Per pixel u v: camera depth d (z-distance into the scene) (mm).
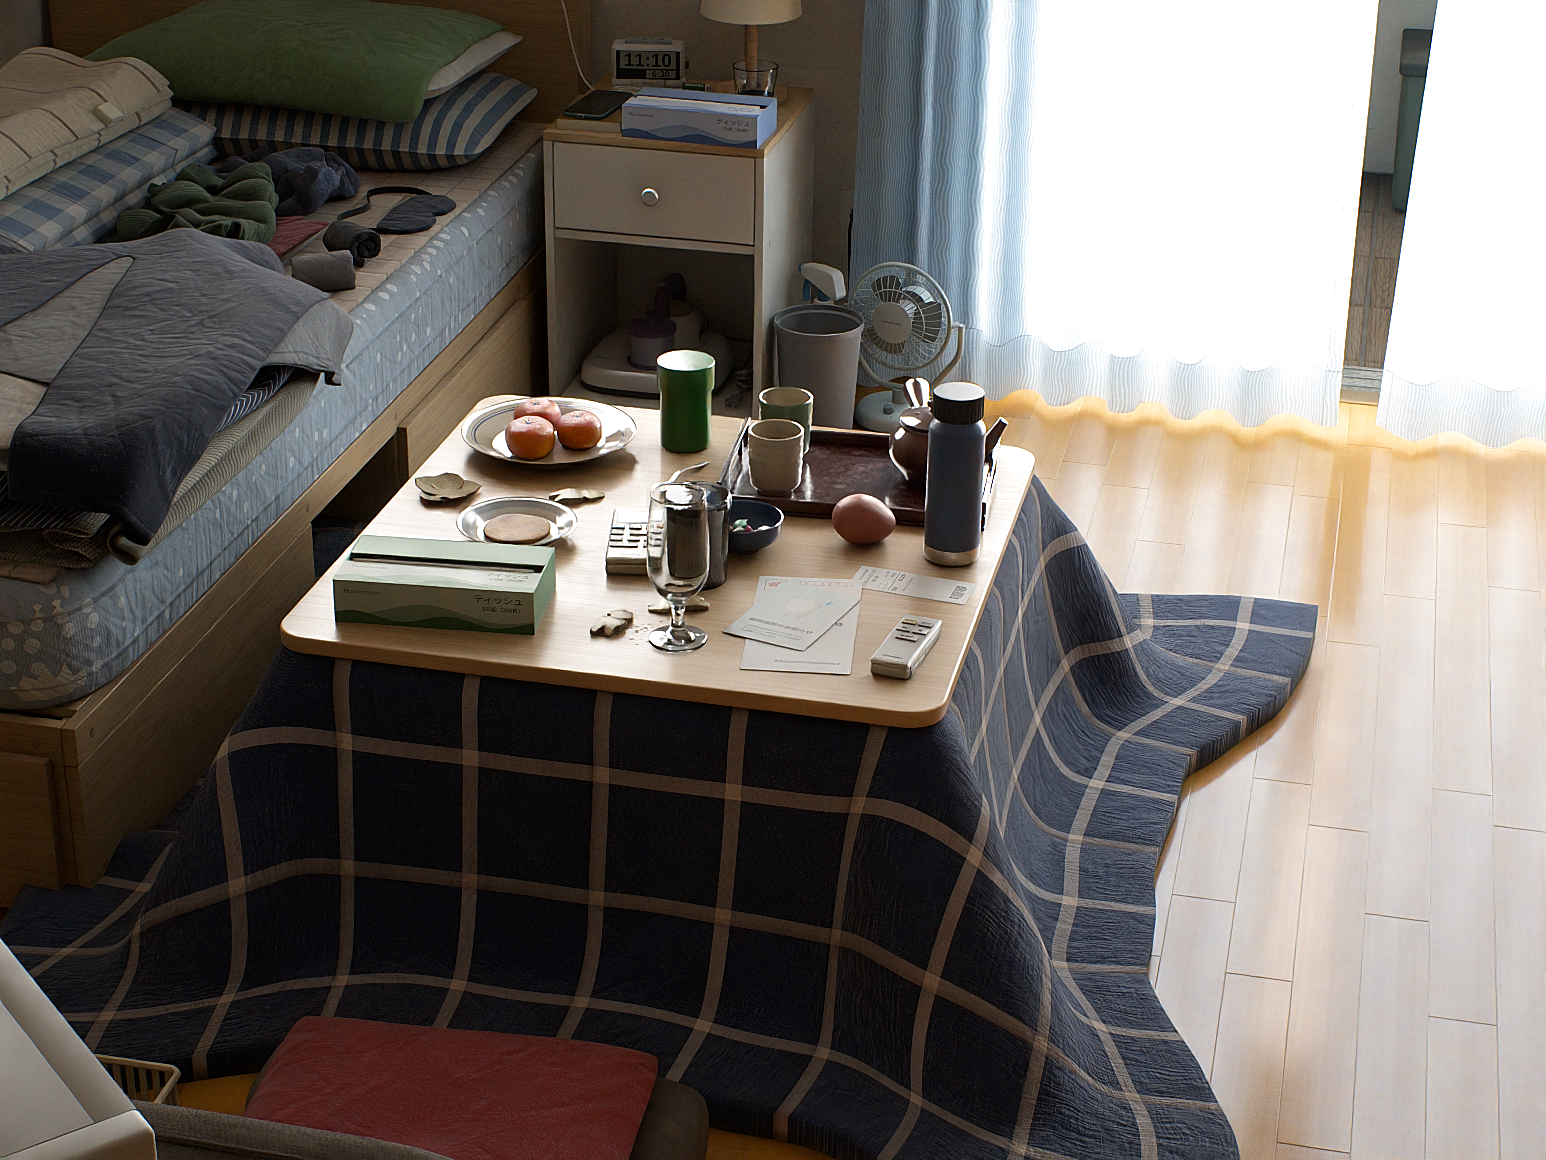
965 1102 2766
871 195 4507
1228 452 4461
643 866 2935
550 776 2924
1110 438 4509
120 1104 1573
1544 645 3835
